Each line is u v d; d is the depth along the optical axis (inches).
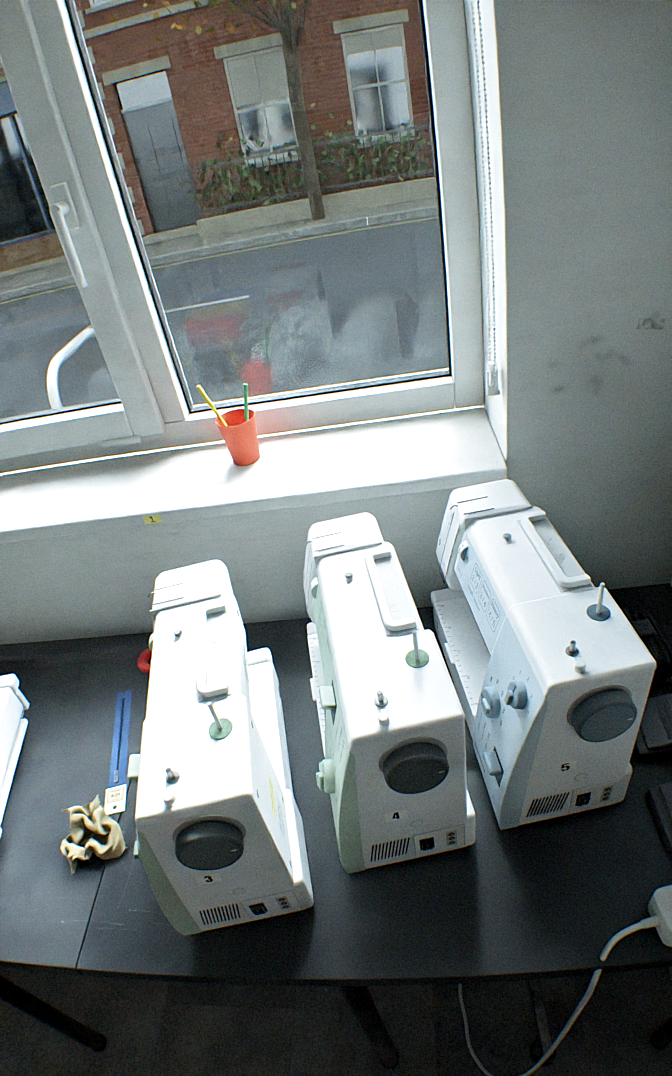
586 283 30.85
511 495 33.07
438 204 36.79
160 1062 45.94
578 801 28.30
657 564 42.03
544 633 24.96
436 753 22.72
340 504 40.18
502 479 37.08
